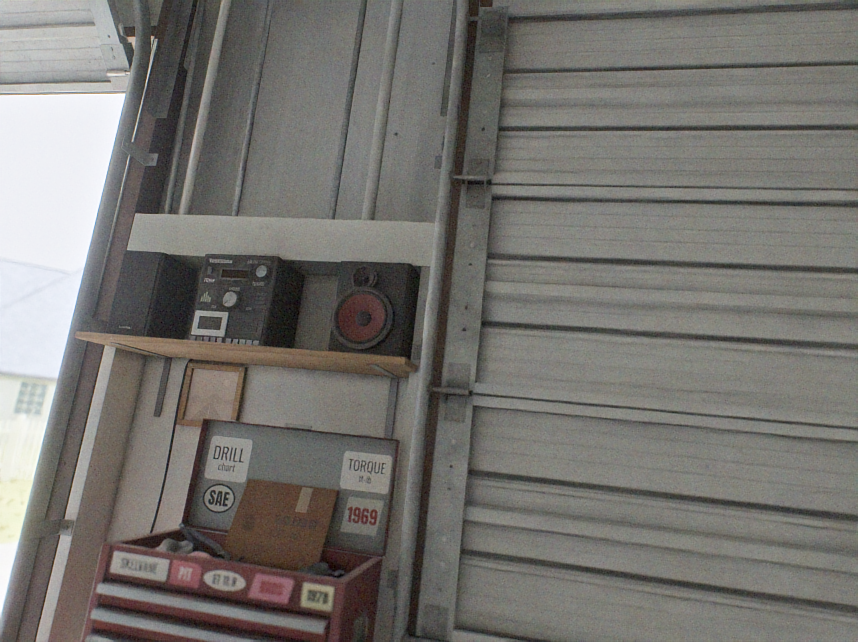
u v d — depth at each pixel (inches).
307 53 87.38
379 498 60.83
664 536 54.41
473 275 63.13
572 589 55.72
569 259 63.64
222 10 81.18
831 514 53.49
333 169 81.92
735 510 54.52
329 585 47.12
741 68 64.62
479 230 64.23
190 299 77.11
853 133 60.65
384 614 58.94
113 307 69.56
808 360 56.61
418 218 77.77
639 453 57.38
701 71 65.40
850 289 57.37
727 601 52.85
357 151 81.80
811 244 59.10
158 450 74.20
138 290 69.65
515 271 64.16
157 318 70.30
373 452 62.25
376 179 72.56
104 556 51.15
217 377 74.71
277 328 68.18
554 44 70.05
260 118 86.28
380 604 64.89
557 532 56.54
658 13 68.83
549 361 61.15
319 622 45.99
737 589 53.47
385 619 58.81
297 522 59.99
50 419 66.17
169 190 78.41
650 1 67.21
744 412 55.02
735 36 65.98
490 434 60.51
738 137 63.15
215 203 84.41
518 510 57.77
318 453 63.31
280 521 60.30
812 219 59.64
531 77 69.34
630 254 62.26
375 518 60.33
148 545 56.34
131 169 78.18
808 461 54.58
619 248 62.63
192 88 89.91
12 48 80.63
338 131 83.15
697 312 59.58
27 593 66.62
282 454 64.01
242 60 89.45
